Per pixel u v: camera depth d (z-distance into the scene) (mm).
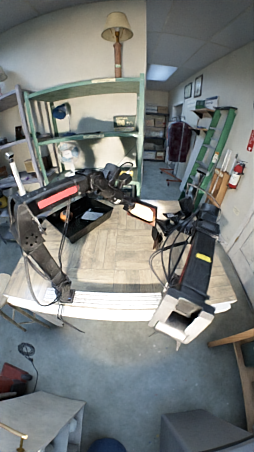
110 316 515
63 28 496
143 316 512
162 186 3226
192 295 198
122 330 1090
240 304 1144
